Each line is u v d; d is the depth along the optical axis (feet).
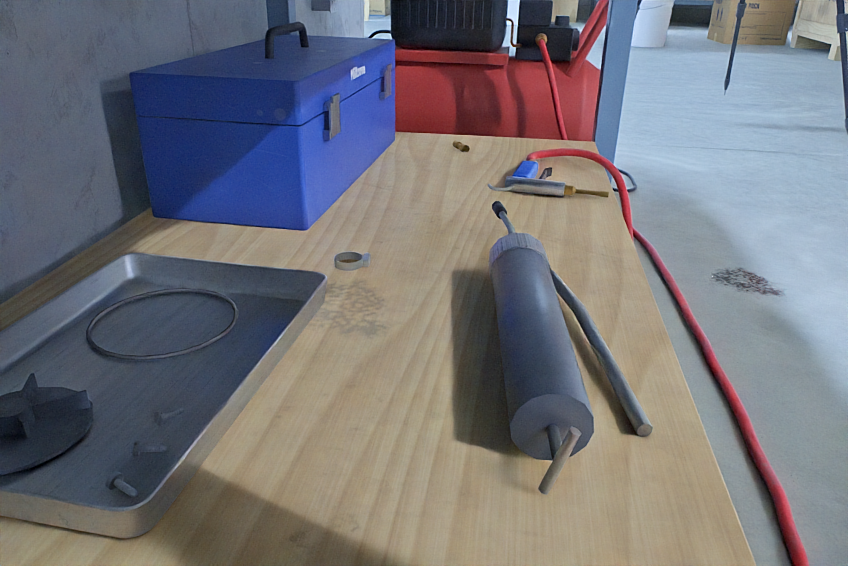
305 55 3.088
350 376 1.761
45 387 1.651
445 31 4.813
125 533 1.229
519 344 1.609
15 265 2.278
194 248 2.514
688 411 1.651
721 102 9.200
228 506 1.336
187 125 2.586
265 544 1.251
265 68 2.700
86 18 2.551
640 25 15.162
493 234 2.703
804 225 4.838
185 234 2.639
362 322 2.025
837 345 3.299
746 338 3.344
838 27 6.906
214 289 2.181
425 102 4.969
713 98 9.470
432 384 1.735
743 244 4.482
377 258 2.463
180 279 2.213
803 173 6.072
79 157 2.572
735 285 3.900
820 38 14.354
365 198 3.081
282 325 1.980
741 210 5.111
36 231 2.367
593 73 4.916
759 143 7.083
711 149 6.809
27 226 2.321
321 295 2.050
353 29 6.623
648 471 1.452
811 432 2.674
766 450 2.569
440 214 2.905
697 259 4.237
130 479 1.386
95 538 1.256
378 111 3.607
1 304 2.085
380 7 22.062
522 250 2.080
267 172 2.608
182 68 2.657
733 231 4.700
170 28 3.167
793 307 3.661
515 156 3.803
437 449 1.504
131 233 2.638
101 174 2.718
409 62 5.032
